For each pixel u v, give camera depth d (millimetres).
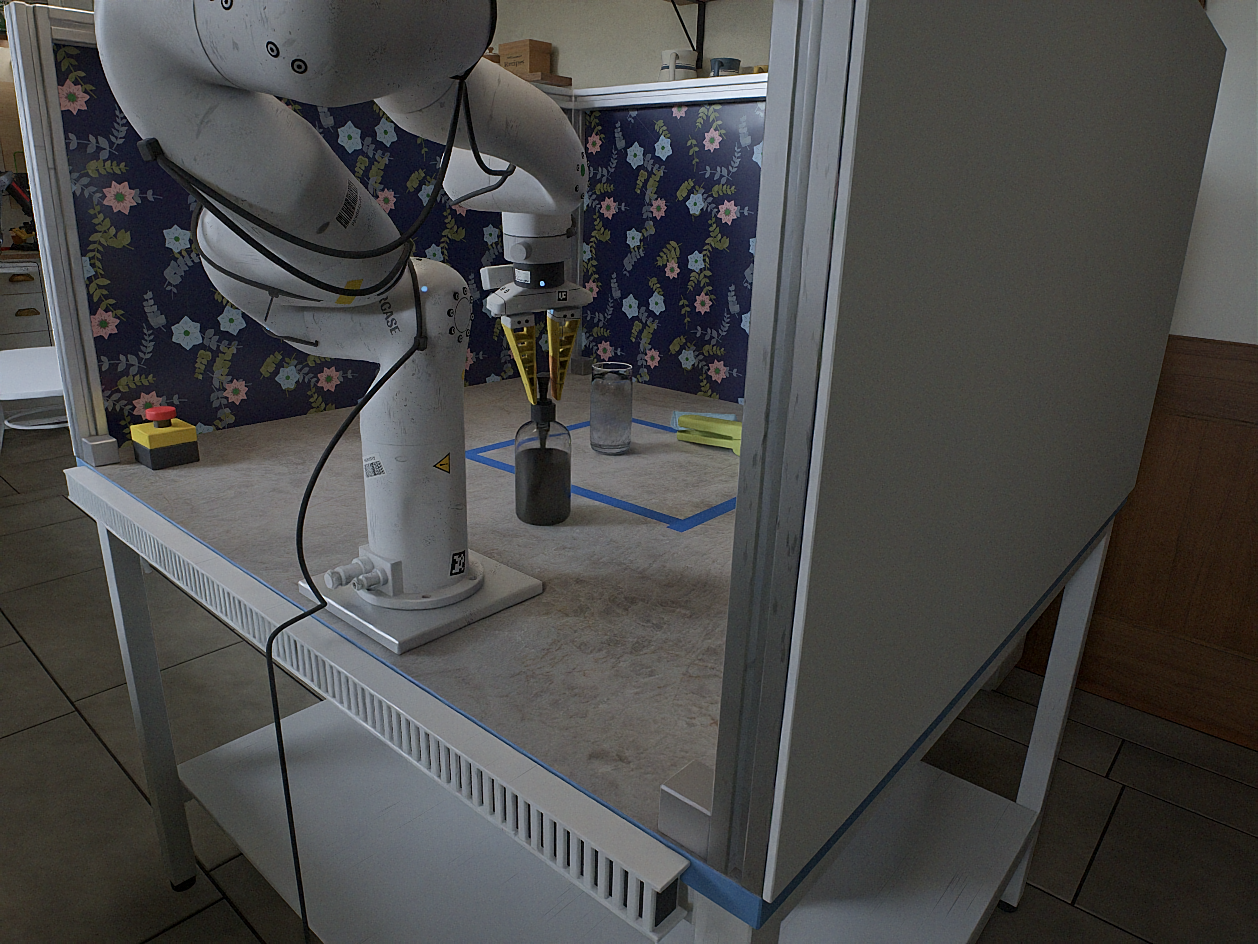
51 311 1138
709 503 1103
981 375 534
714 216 1618
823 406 375
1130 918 1451
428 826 1314
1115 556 2114
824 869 571
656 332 1777
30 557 2752
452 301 703
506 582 823
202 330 1309
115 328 1211
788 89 353
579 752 591
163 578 2643
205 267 628
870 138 348
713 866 488
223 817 1311
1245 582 1929
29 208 3934
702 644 745
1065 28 515
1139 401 1080
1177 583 2029
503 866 1239
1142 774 1846
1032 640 2292
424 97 617
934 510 522
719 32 2293
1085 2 536
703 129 1591
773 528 418
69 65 1089
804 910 1176
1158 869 1566
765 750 442
